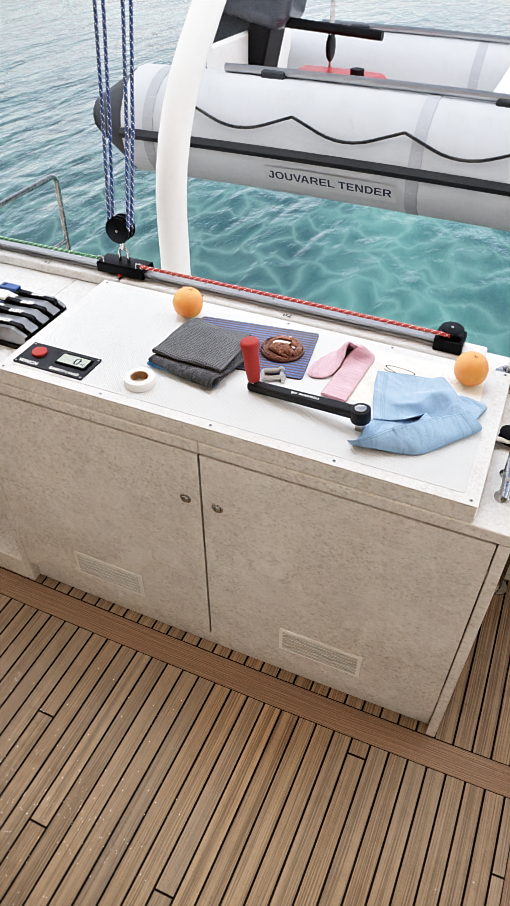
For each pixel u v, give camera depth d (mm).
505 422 1469
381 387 1476
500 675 1891
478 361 1439
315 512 1394
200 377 1460
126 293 1783
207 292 1811
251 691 1852
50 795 1633
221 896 1474
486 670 1903
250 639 1812
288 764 1701
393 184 2308
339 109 2287
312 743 1743
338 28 2658
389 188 2320
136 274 1845
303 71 2387
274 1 2646
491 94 2191
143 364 1539
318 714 1803
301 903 1465
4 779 1659
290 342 1566
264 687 1861
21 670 1888
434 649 1520
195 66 1799
